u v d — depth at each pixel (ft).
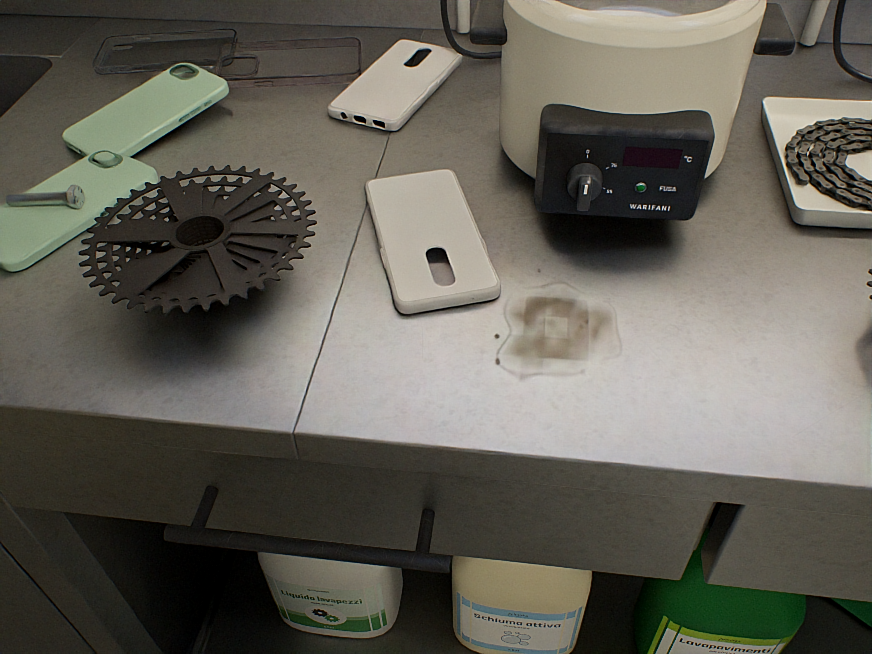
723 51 1.752
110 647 2.824
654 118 1.801
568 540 1.790
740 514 1.622
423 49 2.714
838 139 2.201
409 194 2.065
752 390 1.607
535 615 3.165
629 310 1.783
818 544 1.661
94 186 2.127
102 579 2.640
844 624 3.604
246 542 1.721
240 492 1.835
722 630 3.038
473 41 1.959
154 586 3.332
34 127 2.425
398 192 2.072
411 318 1.783
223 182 1.975
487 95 2.493
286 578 3.242
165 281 1.782
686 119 1.794
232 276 1.700
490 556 1.895
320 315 1.797
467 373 1.660
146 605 3.271
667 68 1.735
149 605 3.299
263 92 2.544
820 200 2.045
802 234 1.960
